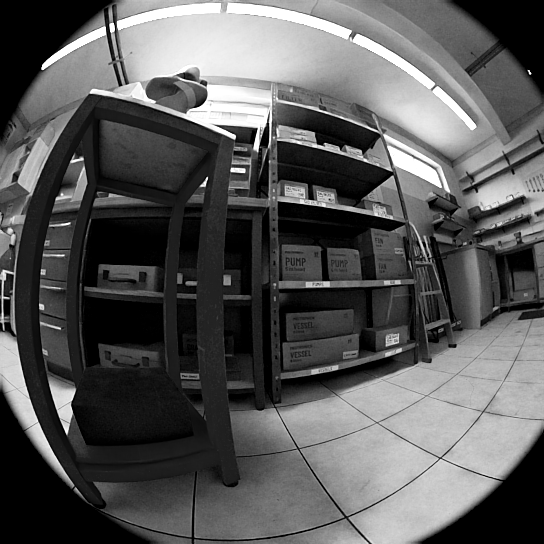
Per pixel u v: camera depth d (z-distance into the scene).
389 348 0.989
